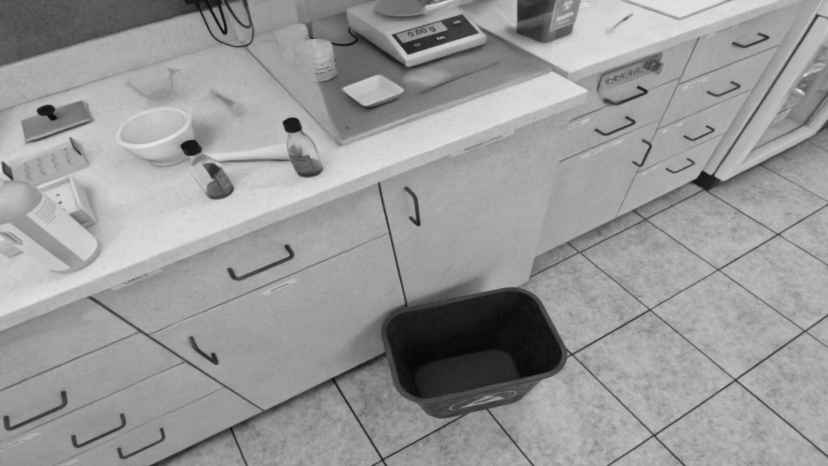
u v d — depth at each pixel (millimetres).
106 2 891
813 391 1280
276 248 775
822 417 1230
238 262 755
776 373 1323
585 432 1253
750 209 1751
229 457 1264
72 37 906
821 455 1166
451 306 1161
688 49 1052
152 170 754
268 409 1350
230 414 1166
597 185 1360
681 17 996
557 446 1234
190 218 673
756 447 1194
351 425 1306
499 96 832
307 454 1259
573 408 1299
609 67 923
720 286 1534
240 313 863
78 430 891
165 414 1012
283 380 1165
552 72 876
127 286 675
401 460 1235
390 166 727
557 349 1062
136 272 635
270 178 721
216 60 996
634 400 1302
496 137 838
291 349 1063
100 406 867
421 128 782
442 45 893
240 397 1122
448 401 1067
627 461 1196
